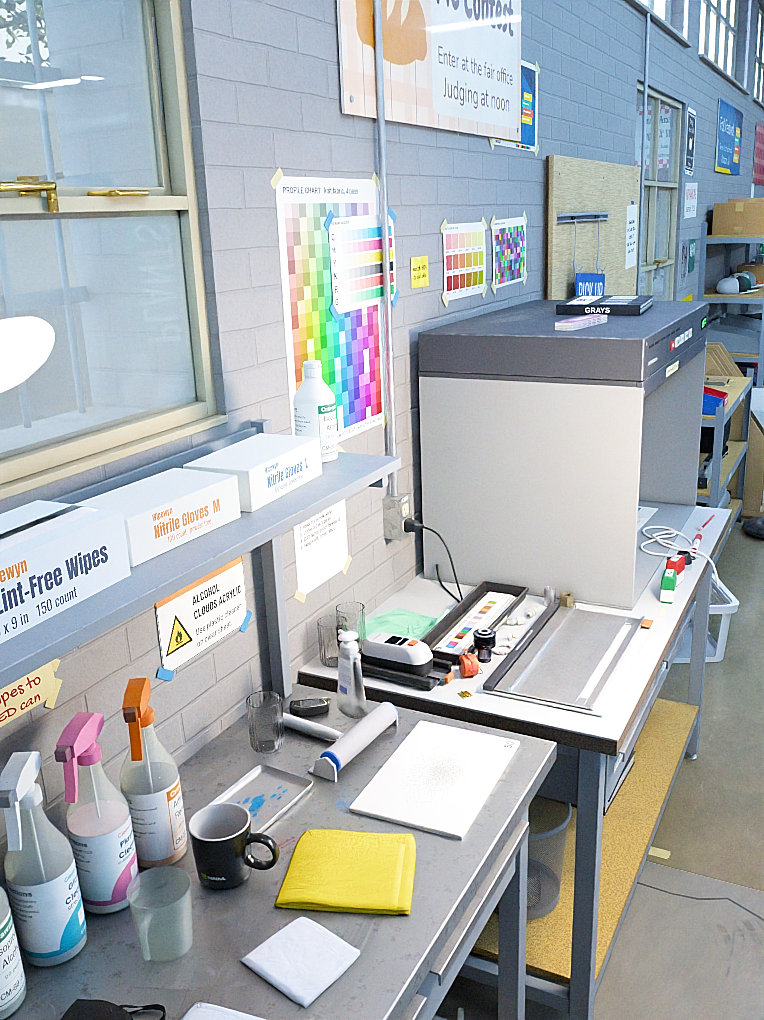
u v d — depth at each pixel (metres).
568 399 2.166
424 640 2.079
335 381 2.023
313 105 1.831
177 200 1.539
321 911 1.305
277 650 1.865
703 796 2.996
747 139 7.483
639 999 2.226
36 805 1.178
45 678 1.359
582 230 3.440
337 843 1.427
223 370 1.669
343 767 1.651
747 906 2.510
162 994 1.170
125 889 1.314
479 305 2.717
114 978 1.197
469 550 2.404
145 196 1.461
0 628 0.974
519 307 2.810
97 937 1.269
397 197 2.189
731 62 7.116
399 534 2.293
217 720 1.768
